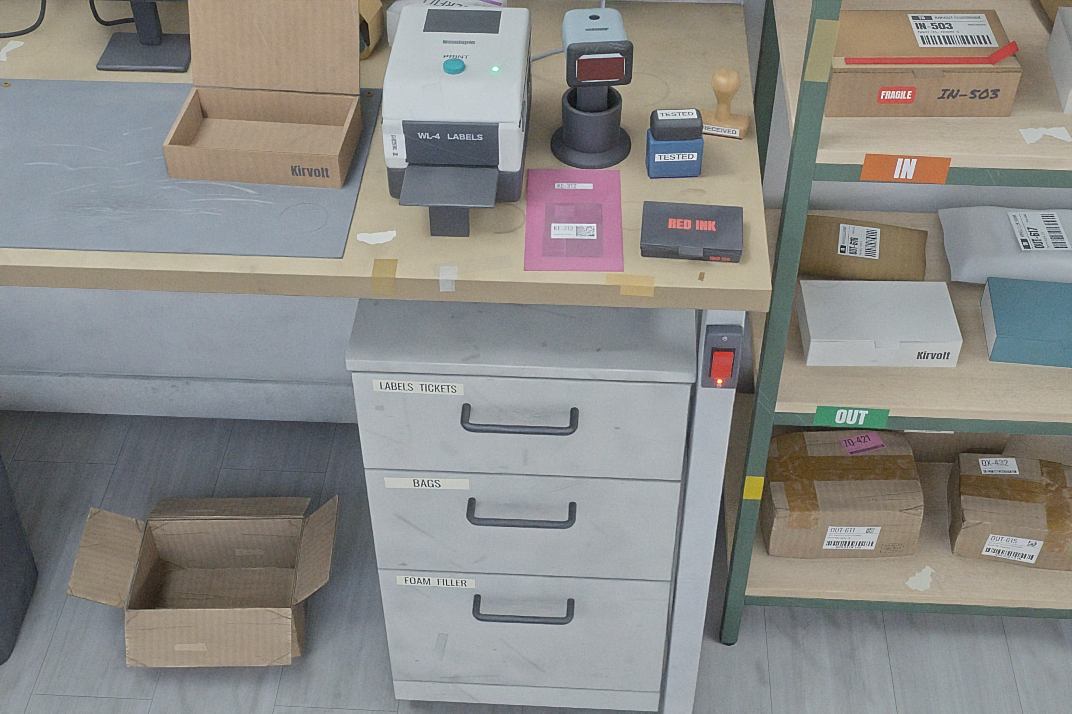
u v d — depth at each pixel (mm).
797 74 1575
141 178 1504
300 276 1393
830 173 1488
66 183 1498
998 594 1984
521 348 1521
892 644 2091
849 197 2048
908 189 2031
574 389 1521
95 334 2334
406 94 1398
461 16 1487
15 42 1713
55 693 2040
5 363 2395
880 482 1995
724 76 1506
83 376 2391
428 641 1867
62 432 2420
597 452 1589
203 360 2362
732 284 1375
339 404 2396
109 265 1403
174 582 2180
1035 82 1560
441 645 1872
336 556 2219
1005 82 1480
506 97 1393
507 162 1423
